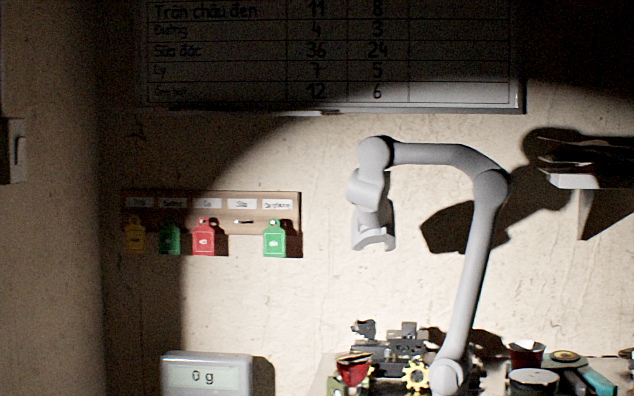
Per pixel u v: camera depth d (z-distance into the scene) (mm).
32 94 1737
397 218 2056
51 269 1847
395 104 2016
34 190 1757
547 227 2017
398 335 1859
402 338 1832
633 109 1963
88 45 2037
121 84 2099
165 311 2150
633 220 1991
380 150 1591
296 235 2072
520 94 1977
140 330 2163
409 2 1986
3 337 1617
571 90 1976
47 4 1792
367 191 1613
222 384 2037
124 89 2100
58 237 1885
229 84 2056
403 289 2073
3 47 1579
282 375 2132
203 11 2044
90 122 2065
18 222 1684
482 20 1971
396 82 2010
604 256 2008
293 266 2099
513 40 1968
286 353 2125
